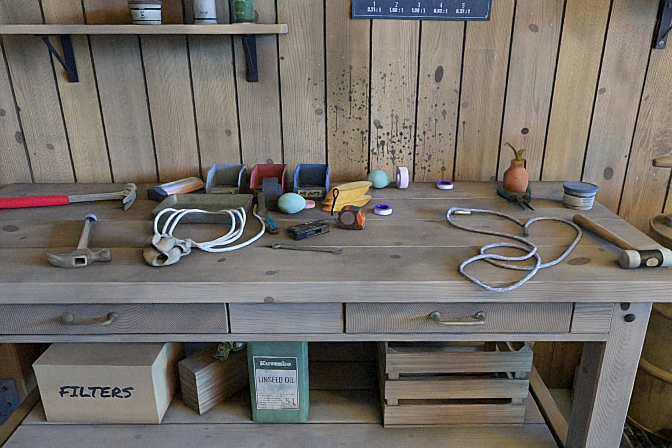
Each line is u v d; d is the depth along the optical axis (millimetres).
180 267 1160
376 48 1635
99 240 1309
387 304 1147
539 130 1724
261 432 1497
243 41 1515
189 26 1455
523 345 1475
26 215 1484
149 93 1687
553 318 1157
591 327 1171
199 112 1709
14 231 1369
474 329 1169
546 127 1722
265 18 1605
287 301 1107
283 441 1464
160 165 1773
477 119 1712
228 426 1520
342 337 1184
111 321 1140
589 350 1269
